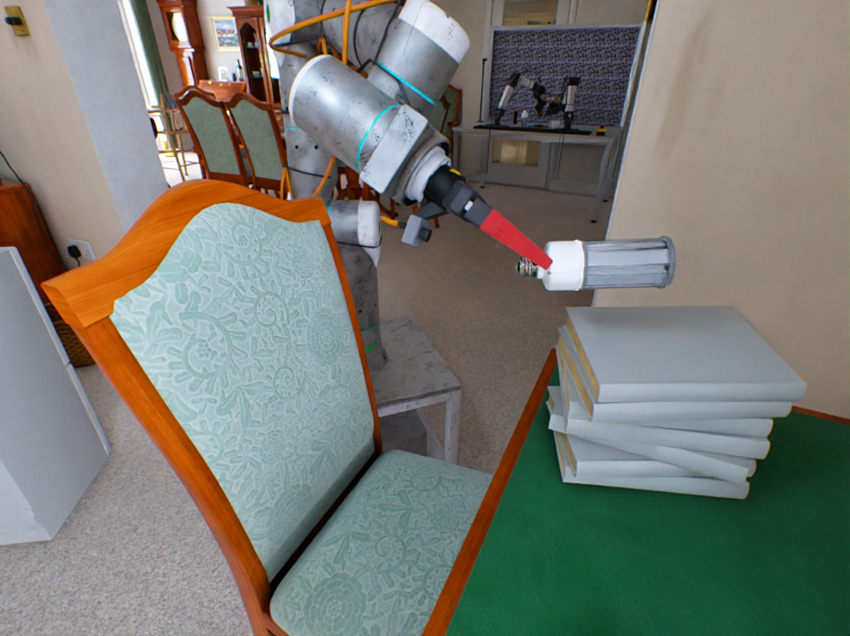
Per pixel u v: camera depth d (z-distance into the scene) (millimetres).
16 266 1220
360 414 869
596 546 533
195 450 585
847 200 843
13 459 1178
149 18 6390
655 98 899
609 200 4876
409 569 699
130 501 1413
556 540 539
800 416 743
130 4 6234
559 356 676
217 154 3582
